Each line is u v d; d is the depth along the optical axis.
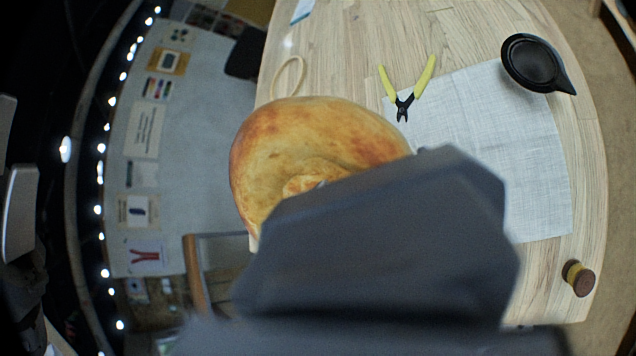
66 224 1.253
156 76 1.145
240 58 1.301
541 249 0.132
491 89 0.178
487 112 0.186
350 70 0.339
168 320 5.457
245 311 0.051
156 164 1.232
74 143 1.440
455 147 0.068
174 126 1.345
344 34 0.353
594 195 0.081
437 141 0.235
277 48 0.553
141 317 4.516
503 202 0.057
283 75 0.503
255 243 0.558
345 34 0.351
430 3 0.218
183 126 1.410
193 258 0.868
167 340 4.646
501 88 0.168
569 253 0.102
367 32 0.312
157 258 1.176
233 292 0.050
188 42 1.315
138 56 0.954
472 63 0.192
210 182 1.617
